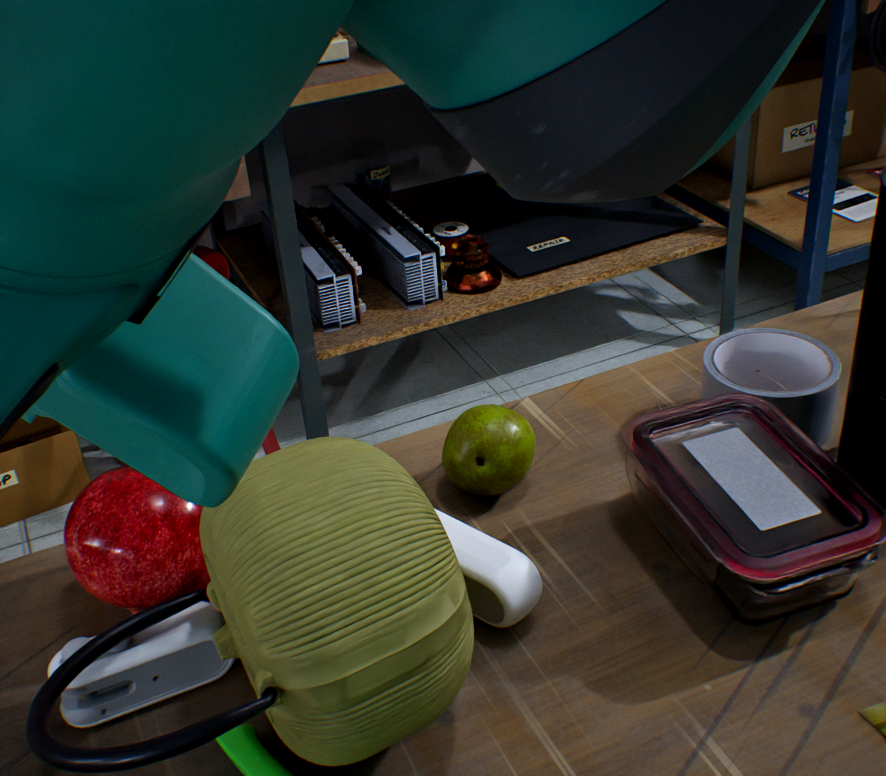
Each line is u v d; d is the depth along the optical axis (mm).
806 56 2740
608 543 652
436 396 2357
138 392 304
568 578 629
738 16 214
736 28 215
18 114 171
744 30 215
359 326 2058
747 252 2850
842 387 778
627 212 2389
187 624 562
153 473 362
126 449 354
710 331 2515
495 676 569
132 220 218
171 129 177
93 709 548
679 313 2596
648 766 516
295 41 170
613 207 2417
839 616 590
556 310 2649
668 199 2471
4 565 672
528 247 2270
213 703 566
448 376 2422
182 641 555
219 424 314
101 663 544
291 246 1855
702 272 2770
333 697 449
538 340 2531
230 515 471
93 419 343
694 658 571
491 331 2582
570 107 228
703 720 536
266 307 2149
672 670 565
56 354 236
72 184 190
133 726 557
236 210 2529
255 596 449
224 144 192
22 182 195
